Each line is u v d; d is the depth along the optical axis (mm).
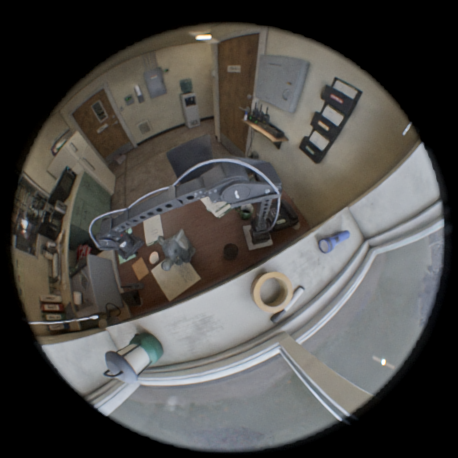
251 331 289
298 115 583
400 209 151
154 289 662
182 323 293
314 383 67
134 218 254
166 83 1090
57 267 440
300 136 714
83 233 914
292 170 1031
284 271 340
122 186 1825
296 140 776
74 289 433
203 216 803
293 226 787
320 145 601
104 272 596
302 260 348
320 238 370
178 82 1186
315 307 280
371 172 362
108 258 735
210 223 789
